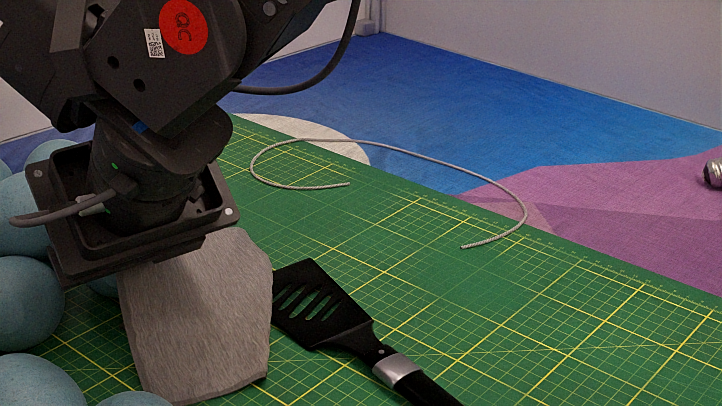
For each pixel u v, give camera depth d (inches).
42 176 20.27
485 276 25.96
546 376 22.04
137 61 15.52
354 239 27.71
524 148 34.02
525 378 21.96
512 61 41.66
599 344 23.20
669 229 28.73
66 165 20.55
